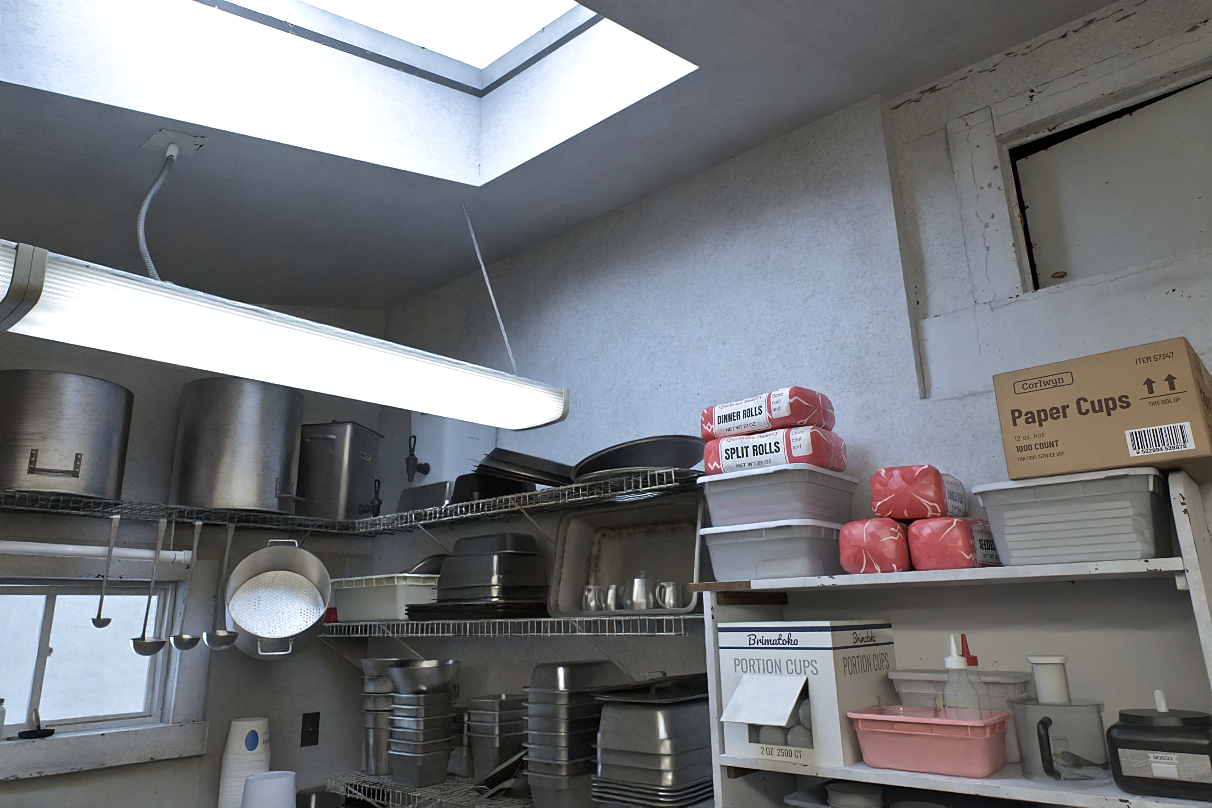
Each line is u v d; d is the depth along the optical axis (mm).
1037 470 1410
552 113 2162
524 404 1997
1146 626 1542
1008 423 1457
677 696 1955
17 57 1457
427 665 2670
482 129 2367
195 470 2504
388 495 3305
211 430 2533
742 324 2306
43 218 2024
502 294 3062
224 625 2795
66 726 2448
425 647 2963
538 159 2202
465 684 2783
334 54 2012
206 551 2797
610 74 2036
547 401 2057
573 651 2490
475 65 2405
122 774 2477
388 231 2565
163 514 2562
